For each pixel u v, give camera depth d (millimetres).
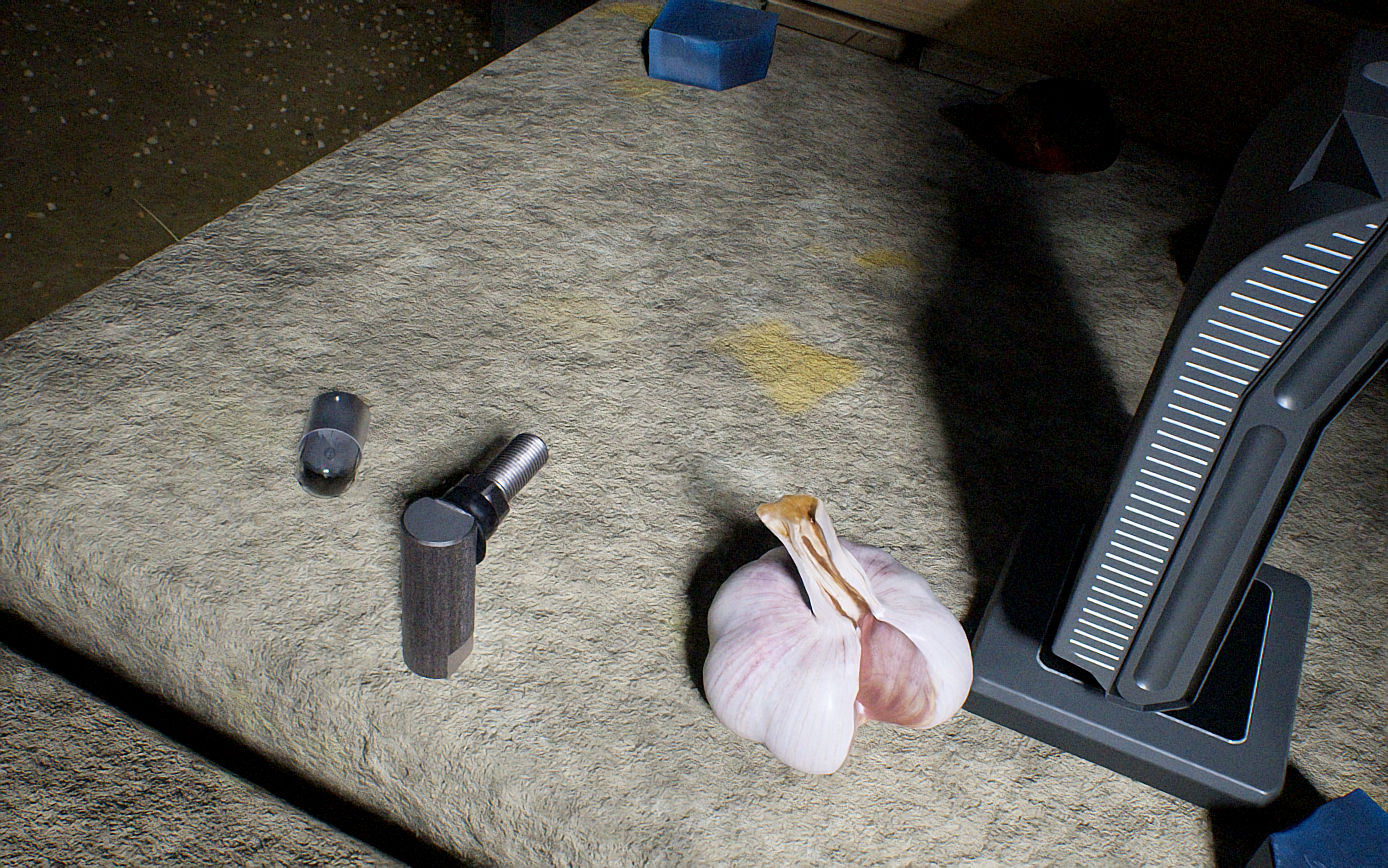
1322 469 425
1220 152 568
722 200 503
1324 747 341
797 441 405
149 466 366
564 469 384
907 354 444
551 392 409
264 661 328
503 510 315
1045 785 322
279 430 382
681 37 557
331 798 336
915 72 605
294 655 326
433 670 321
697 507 378
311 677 324
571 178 502
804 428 410
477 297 440
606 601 348
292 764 336
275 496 363
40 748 297
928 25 593
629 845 300
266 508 359
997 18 578
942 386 433
